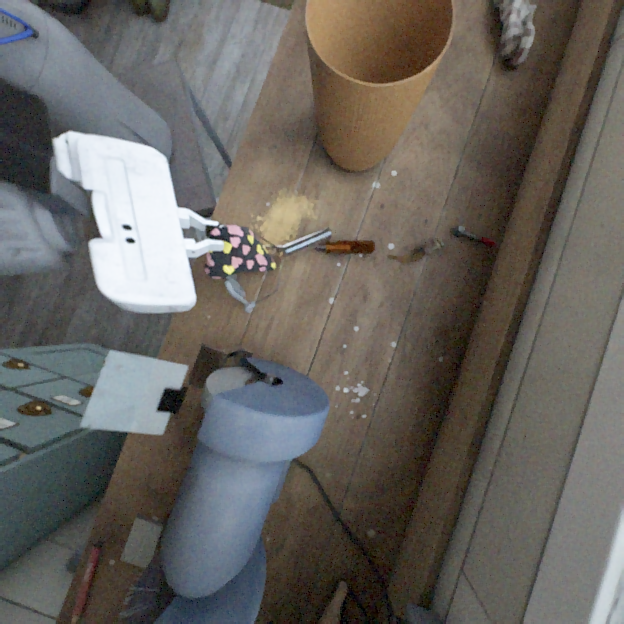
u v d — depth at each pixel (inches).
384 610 13.88
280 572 14.46
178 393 7.09
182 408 14.95
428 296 15.17
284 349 15.08
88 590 14.40
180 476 14.76
